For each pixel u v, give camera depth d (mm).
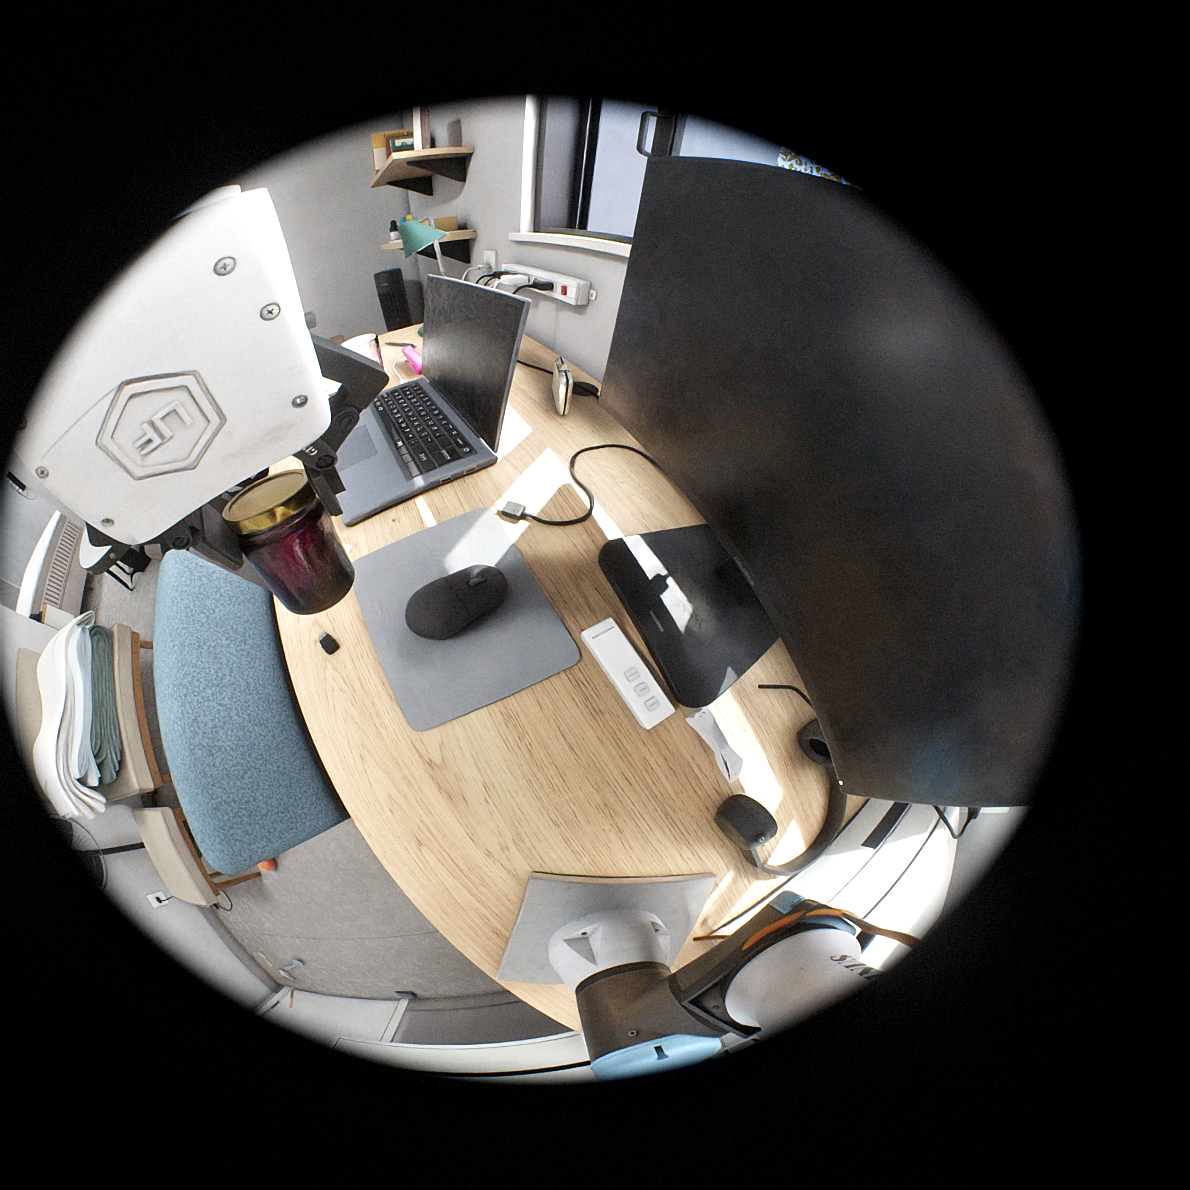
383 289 836
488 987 450
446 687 297
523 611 331
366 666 304
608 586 349
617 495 401
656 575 342
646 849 236
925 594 93
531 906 196
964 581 65
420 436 414
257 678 291
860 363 75
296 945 409
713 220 69
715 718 294
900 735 112
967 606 65
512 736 285
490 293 229
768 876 203
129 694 512
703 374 181
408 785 259
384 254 738
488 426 371
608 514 388
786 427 146
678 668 302
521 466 414
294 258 516
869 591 133
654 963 107
